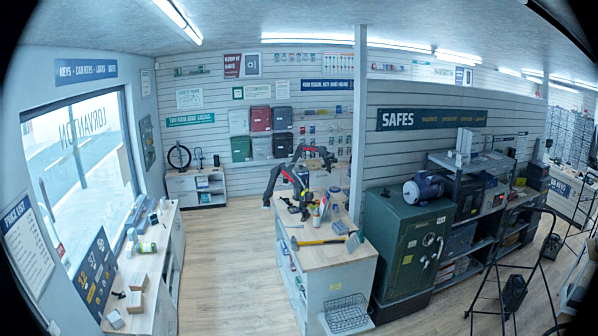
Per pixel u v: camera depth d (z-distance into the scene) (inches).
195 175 159.46
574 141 177.46
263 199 95.58
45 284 31.69
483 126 96.95
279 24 76.18
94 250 60.61
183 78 152.82
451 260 89.82
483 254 104.56
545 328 61.07
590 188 104.64
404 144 88.74
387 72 186.35
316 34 103.29
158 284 71.18
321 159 194.76
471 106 92.38
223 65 156.70
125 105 104.40
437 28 64.58
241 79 162.99
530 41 47.76
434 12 46.47
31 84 33.13
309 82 174.44
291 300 92.81
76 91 54.88
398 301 82.76
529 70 127.92
